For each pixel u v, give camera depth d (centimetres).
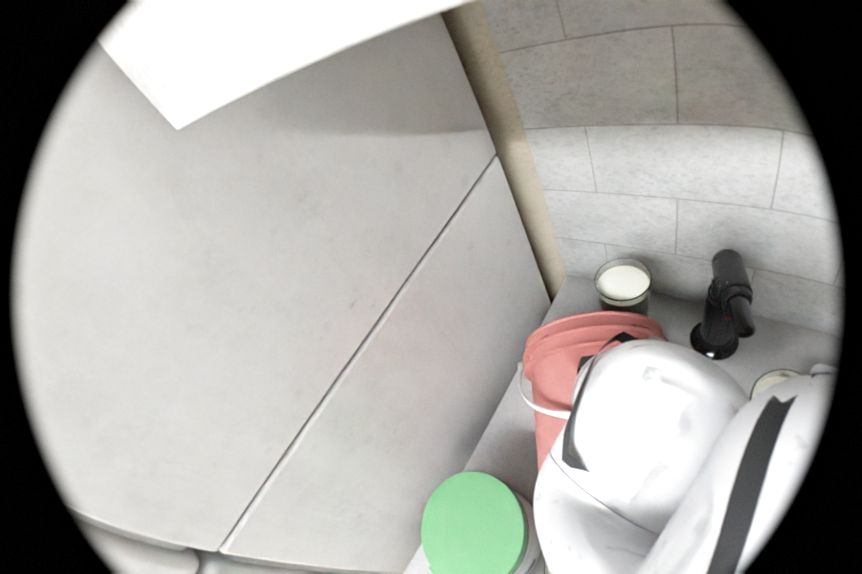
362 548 46.0
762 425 8.7
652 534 14.0
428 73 36.6
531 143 46.7
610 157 41.7
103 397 22.0
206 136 23.5
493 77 42.7
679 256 47.3
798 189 30.2
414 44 34.4
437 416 51.8
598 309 59.1
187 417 26.6
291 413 33.7
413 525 53.9
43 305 18.4
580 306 60.9
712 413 13.3
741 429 9.5
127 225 21.3
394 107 34.5
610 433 15.0
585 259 59.5
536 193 55.0
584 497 15.3
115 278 21.4
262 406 31.3
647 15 27.4
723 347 45.3
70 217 18.7
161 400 25.0
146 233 22.2
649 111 34.5
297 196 29.5
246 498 31.8
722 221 39.1
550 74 37.5
